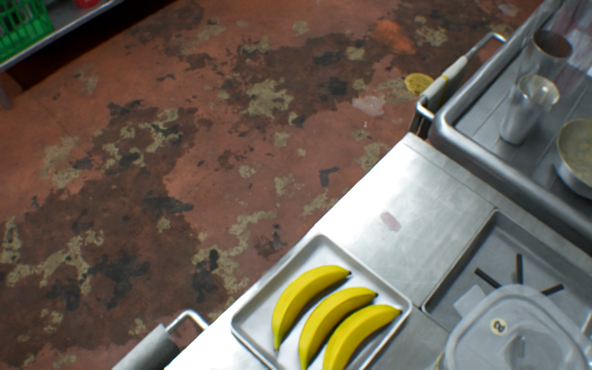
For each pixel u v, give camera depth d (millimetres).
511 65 1107
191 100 2201
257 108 2180
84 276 1698
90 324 1598
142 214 1854
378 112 2186
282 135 2094
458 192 861
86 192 1904
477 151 908
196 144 2055
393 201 847
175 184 1937
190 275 1716
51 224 1815
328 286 733
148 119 2131
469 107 1021
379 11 2627
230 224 1839
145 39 2447
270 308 730
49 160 1991
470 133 978
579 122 914
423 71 2355
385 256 786
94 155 2011
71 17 2162
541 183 910
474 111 1014
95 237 1790
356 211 833
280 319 689
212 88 2247
